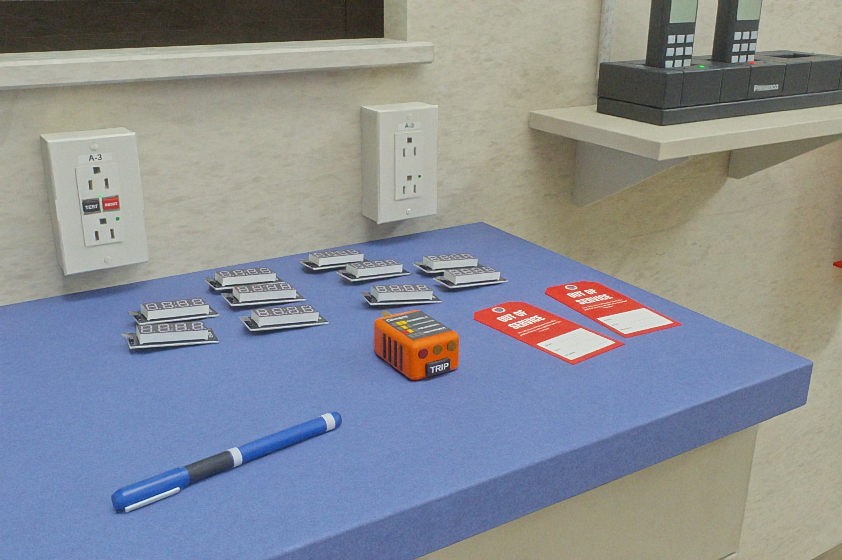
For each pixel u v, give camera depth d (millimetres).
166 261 818
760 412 645
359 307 753
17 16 732
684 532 693
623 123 926
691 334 708
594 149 1023
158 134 779
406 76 897
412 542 492
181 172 801
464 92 941
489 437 553
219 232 838
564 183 1058
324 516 473
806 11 1203
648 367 650
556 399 601
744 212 1261
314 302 763
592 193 1039
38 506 478
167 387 611
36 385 611
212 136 806
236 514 474
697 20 1096
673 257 1207
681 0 922
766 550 1589
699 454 672
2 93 703
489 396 604
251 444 522
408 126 871
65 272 735
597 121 935
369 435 553
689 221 1202
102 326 708
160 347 672
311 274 829
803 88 1018
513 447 542
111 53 746
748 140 905
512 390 613
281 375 630
